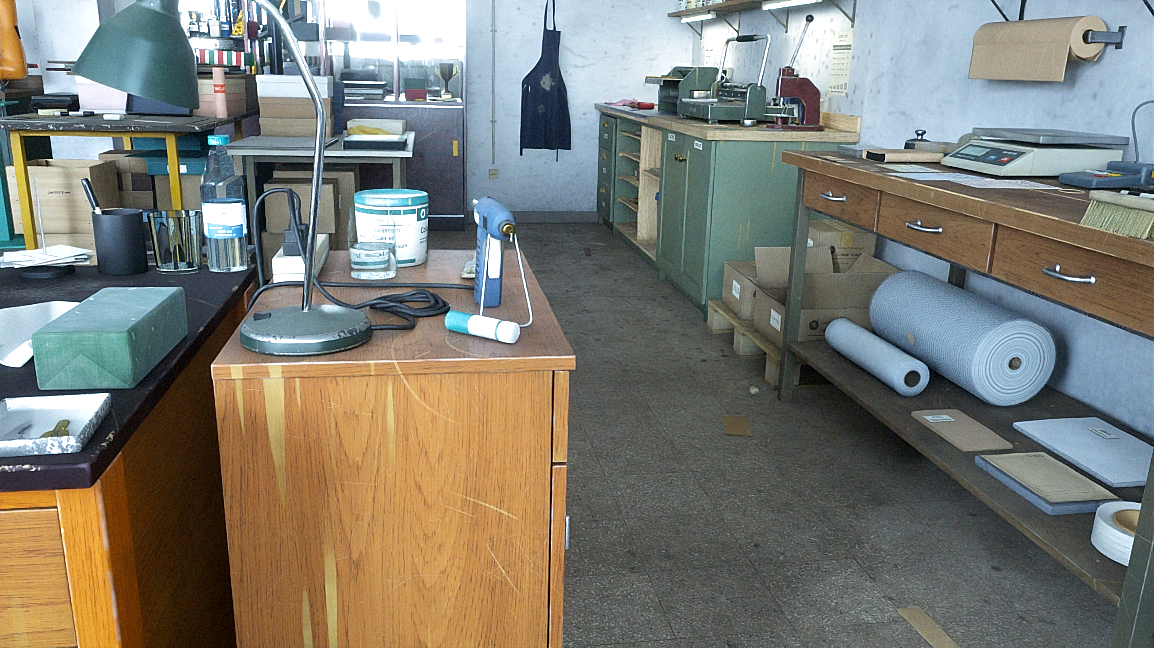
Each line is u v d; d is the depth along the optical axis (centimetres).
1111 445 220.5
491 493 105.8
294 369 97.3
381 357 99.6
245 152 348.5
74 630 83.5
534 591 110.3
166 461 106.9
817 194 279.1
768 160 390.6
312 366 97.5
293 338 98.5
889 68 366.9
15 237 543.2
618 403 305.8
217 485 132.0
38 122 318.8
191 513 117.5
